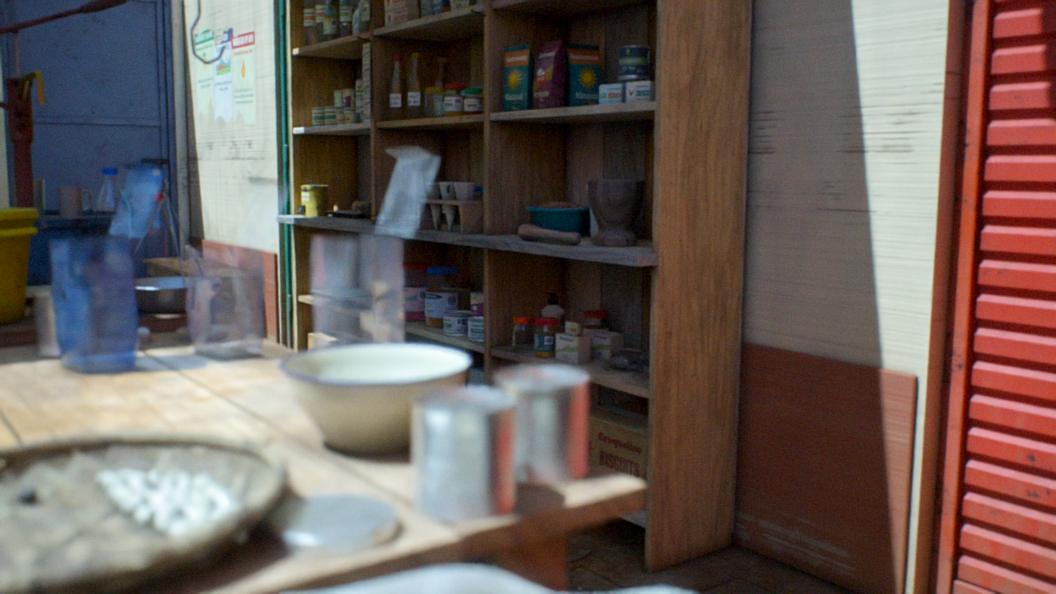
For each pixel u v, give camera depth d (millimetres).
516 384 816
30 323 1825
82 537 639
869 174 2178
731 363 2477
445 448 672
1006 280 2029
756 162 2437
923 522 2156
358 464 808
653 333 2311
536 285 2979
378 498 687
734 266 2444
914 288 2107
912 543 2154
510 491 698
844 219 2239
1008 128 2002
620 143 2794
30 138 2309
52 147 5672
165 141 6048
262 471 723
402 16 3242
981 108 2025
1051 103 1928
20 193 2314
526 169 2910
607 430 2543
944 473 2150
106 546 622
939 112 2031
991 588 2102
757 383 2466
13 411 973
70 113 5712
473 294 3006
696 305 2375
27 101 2295
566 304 3050
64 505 697
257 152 5150
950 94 2037
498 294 2896
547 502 719
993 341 2061
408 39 3426
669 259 2302
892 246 2144
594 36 2852
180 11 5971
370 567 613
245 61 5192
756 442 2482
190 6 5873
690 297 2359
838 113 2232
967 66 2040
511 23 2821
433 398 731
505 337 2929
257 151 5149
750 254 2474
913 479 2141
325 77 4015
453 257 3572
